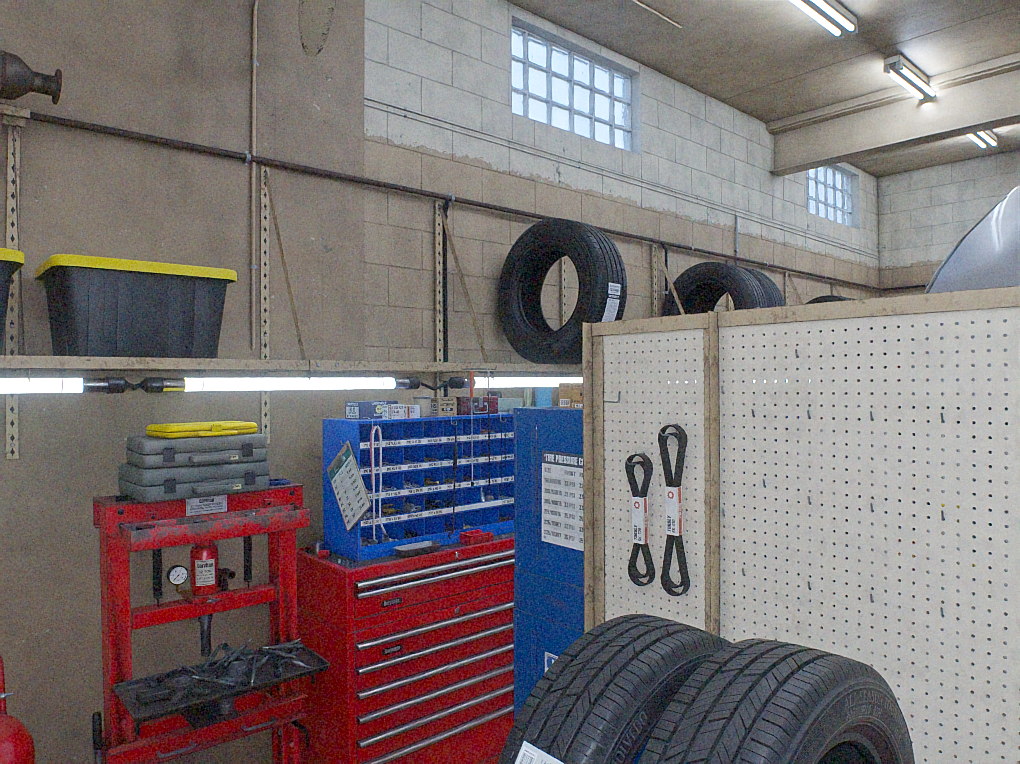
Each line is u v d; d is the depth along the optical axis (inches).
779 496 59.73
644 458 68.99
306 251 127.74
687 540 66.59
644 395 70.34
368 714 107.26
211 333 100.36
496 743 124.42
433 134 147.33
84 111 103.94
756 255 233.65
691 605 66.24
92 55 104.60
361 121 135.37
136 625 92.50
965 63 191.55
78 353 89.60
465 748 119.83
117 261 90.52
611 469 73.52
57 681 100.85
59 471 101.58
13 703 97.12
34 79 91.53
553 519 84.95
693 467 66.11
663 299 199.56
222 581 100.68
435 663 115.91
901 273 295.99
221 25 117.57
